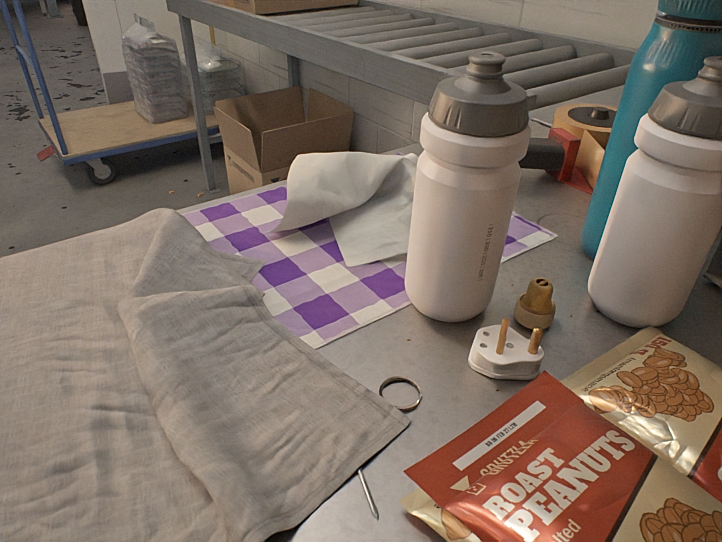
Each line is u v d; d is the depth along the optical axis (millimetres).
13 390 367
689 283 404
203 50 2749
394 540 289
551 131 650
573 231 558
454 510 266
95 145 2415
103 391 368
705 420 327
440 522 284
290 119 2352
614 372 368
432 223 383
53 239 2121
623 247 403
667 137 352
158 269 461
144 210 2323
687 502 256
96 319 428
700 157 344
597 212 491
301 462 326
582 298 465
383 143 2116
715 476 301
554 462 275
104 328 420
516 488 266
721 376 360
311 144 2045
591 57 1192
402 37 1457
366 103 2122
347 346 411
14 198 2393
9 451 328
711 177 354
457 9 1599
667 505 253
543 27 1389
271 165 1996
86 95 3590
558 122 686
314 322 432
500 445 300
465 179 356
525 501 259
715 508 257
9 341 406
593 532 242
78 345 404
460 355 405
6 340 407
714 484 299
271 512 287
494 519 255
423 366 395
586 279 489
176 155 2807
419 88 1101
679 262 387
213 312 421
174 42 2560
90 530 289
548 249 529
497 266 412
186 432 323
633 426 332
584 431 293
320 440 339
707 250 389
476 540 272
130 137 2499
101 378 377
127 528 291
